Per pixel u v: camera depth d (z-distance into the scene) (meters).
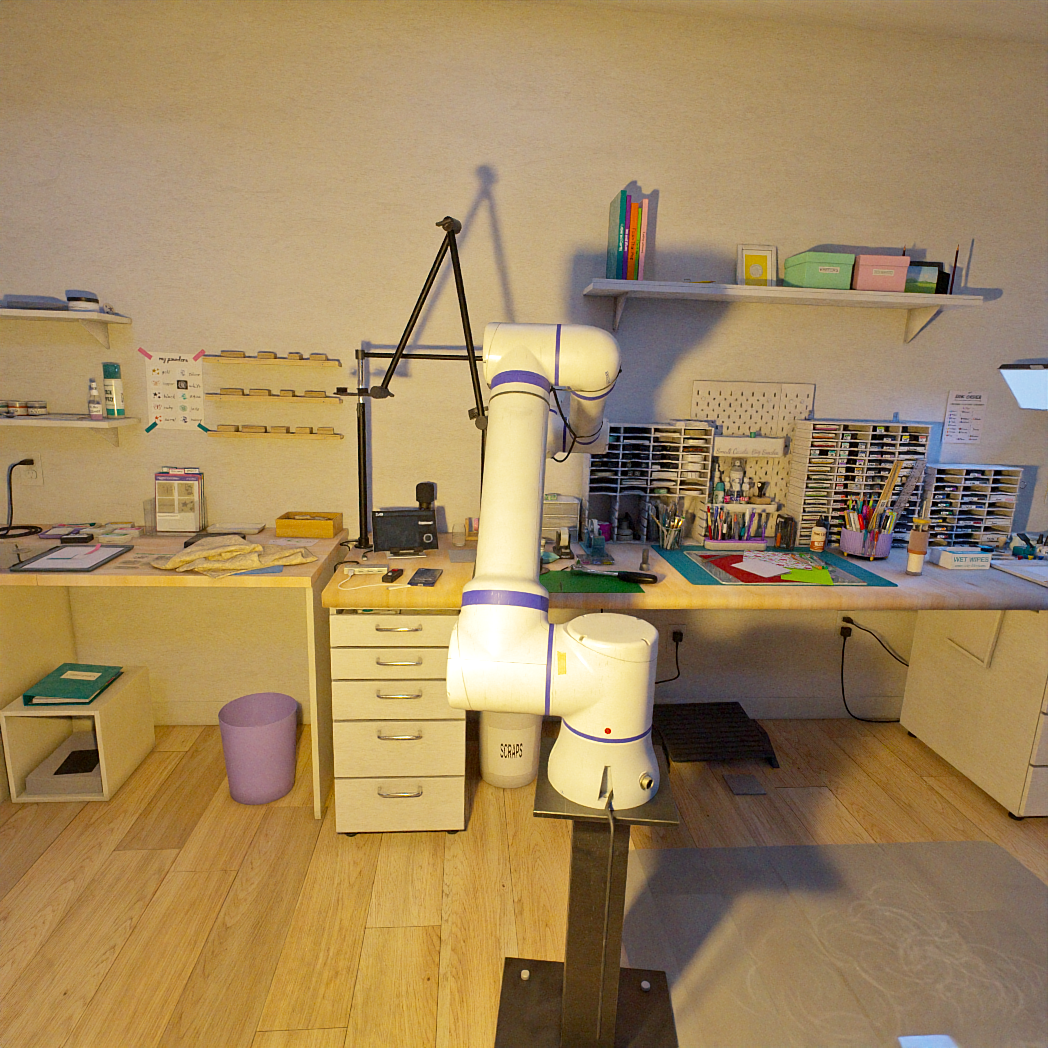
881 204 2.314
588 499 2.298
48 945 1.544
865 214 2.317
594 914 1.228
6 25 2.004
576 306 2.308
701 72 2.180
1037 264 2.402
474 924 1.643
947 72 2.239
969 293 2.405
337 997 1.439
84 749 2.211
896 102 2.247
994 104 2.273
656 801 1.151
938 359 2.448
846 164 2.277
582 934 1.239
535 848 1.916
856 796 2.210
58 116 2.066
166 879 1.755
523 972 1.485
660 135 2.212
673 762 2.374
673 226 2.276
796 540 2.391
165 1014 1.389
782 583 1.912
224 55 2.065
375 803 1.879
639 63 2.160
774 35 2.174
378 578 1.859
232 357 2.211
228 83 2.082
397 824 1.899
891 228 2.334
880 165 2.286
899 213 2.326
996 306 2.423
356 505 2.396
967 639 2.284
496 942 1.592
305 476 2.360
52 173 2.097
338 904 1.691
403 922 1.642
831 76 2.214
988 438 2.529
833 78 2.216
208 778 2.194
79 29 2.021
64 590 2.346
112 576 1.777
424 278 2.250
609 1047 1.288
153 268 2.178
